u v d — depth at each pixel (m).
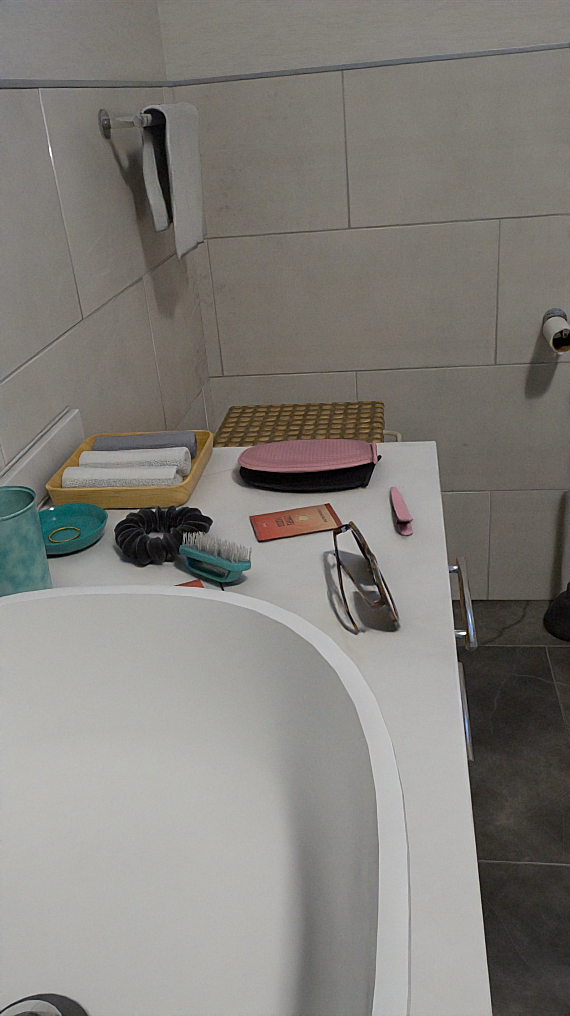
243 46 1.578
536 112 1.556
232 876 0.459
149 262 1.451
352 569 0.781
